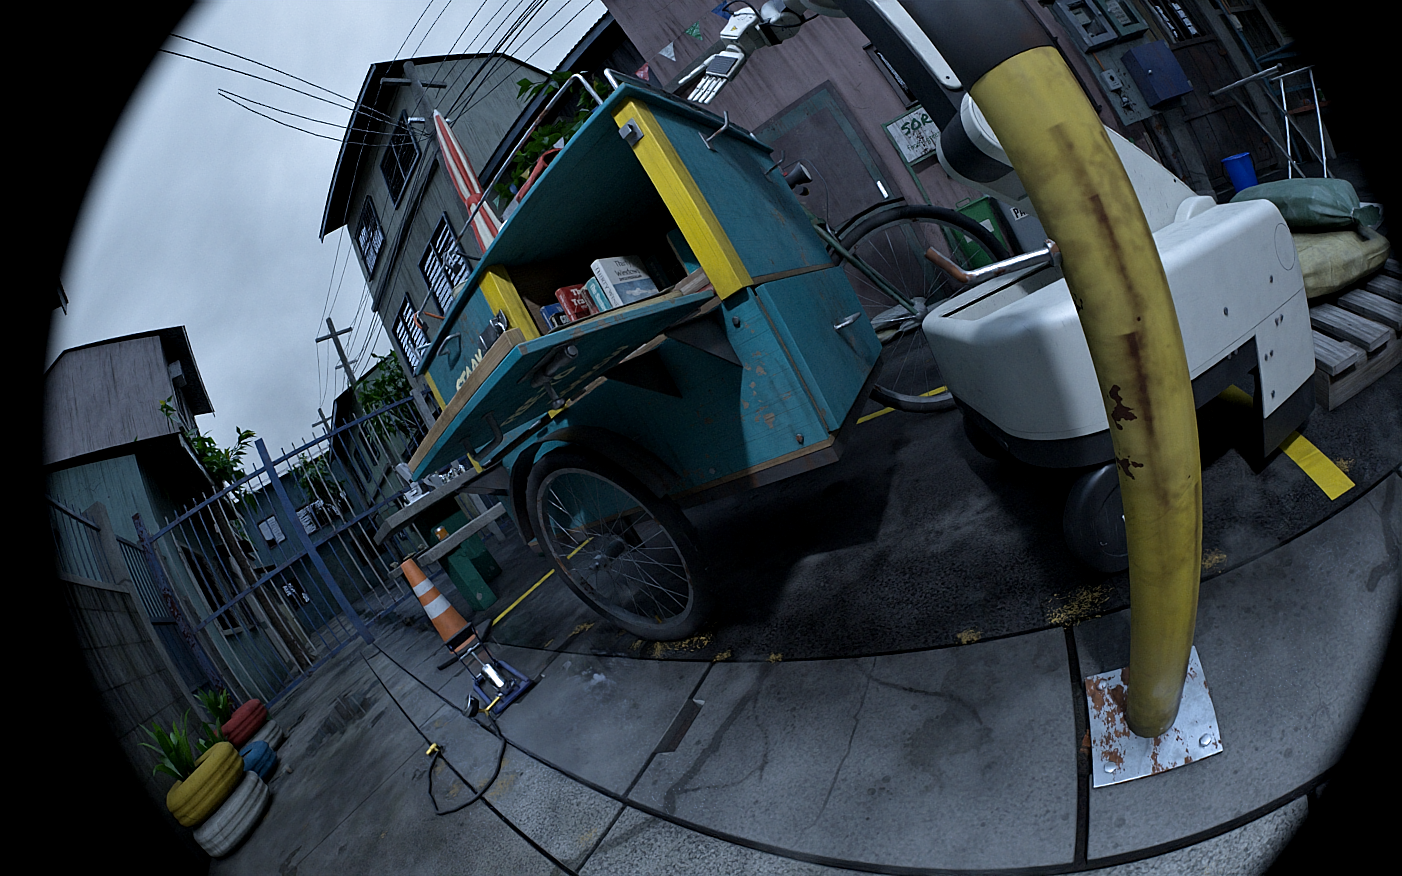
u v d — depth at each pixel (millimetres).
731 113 3139
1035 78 130
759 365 626
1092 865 169
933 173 2725
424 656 1702
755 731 555
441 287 5825
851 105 2738
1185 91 1181
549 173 608
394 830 528
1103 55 1496
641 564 1488
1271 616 199
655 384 669
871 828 331
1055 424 411
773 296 601
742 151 821
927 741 402
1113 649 346
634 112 520
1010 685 404
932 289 3056
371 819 572
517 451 1005
